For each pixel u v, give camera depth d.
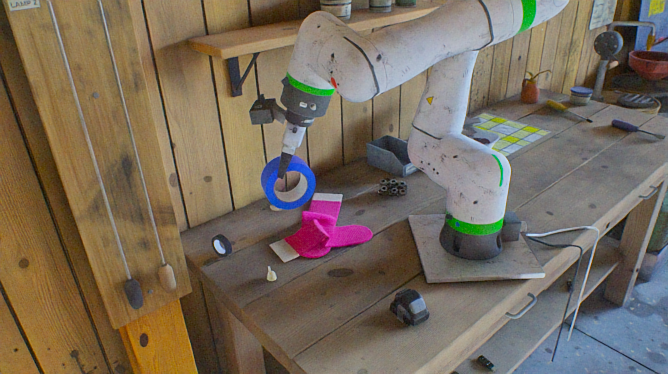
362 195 1.458
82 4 0.834
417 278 1.110
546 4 0.908
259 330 0.994
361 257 1.188
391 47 0.818
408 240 1.244
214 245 1.208
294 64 0.931
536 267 1.105
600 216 1.310
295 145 0.987
